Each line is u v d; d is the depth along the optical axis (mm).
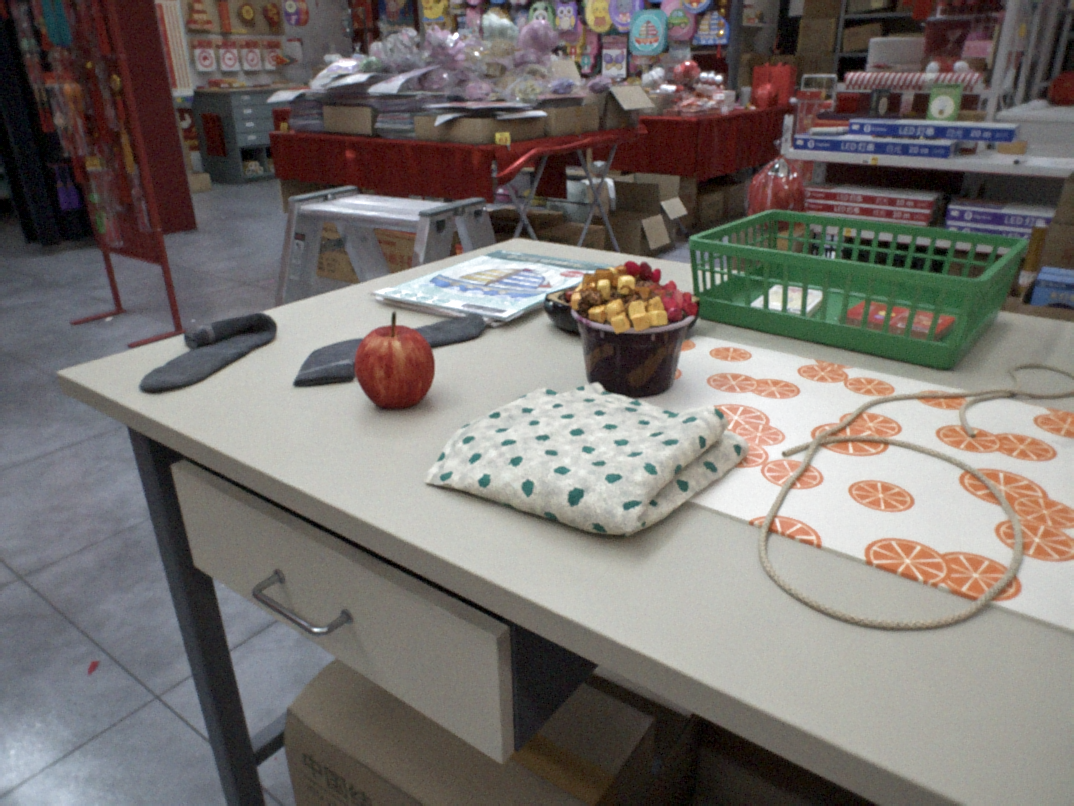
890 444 627
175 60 7024
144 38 4728
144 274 4240
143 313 3568
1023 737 359
